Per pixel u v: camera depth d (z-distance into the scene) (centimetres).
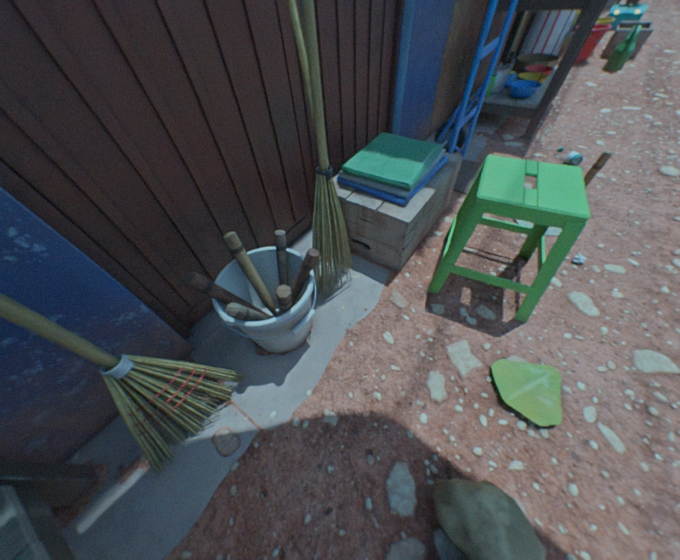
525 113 179.0
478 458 69.1
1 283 48.3
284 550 59.6
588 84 250.1
